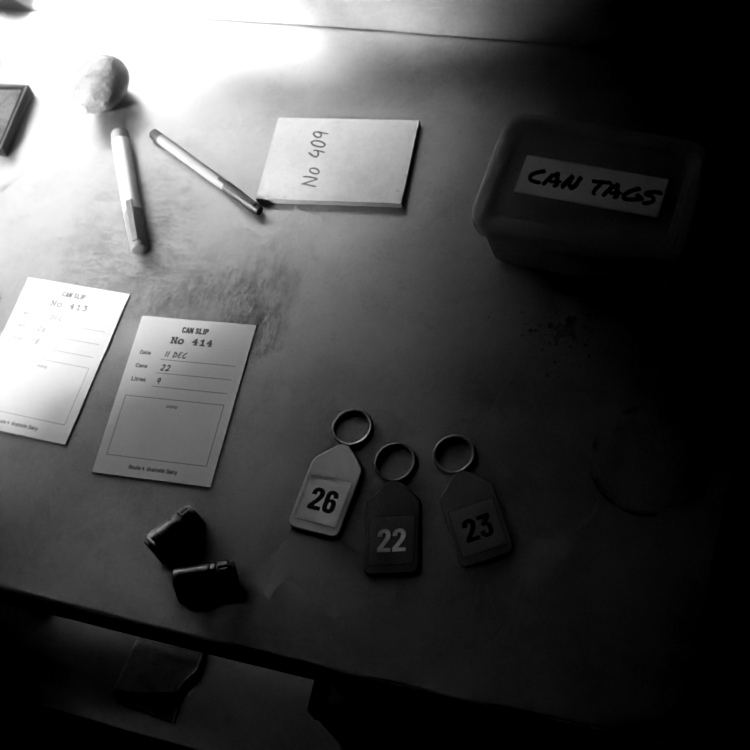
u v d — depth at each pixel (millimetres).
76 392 1097
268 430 1043
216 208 1157
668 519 939
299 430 1037
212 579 968
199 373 1079
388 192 1117
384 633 945
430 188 1118
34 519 1050
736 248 1029
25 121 1259
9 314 1152
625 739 879
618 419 983
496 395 1014
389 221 1111
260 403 1056
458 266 1076
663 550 929
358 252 1103
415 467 1001
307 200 1132
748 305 1004
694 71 1118
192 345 1094
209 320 1103
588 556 939
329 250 1110
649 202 996
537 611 928
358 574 970
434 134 1144
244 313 1099
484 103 1149
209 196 1165
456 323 1051
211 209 1158
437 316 1058
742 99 1094
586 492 962
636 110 1111
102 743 1868
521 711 898
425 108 1160
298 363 1065
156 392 1080
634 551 933
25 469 1074
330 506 997
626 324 1019
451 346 1043
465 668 920
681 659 890
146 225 1165
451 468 994
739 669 1726
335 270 1100
